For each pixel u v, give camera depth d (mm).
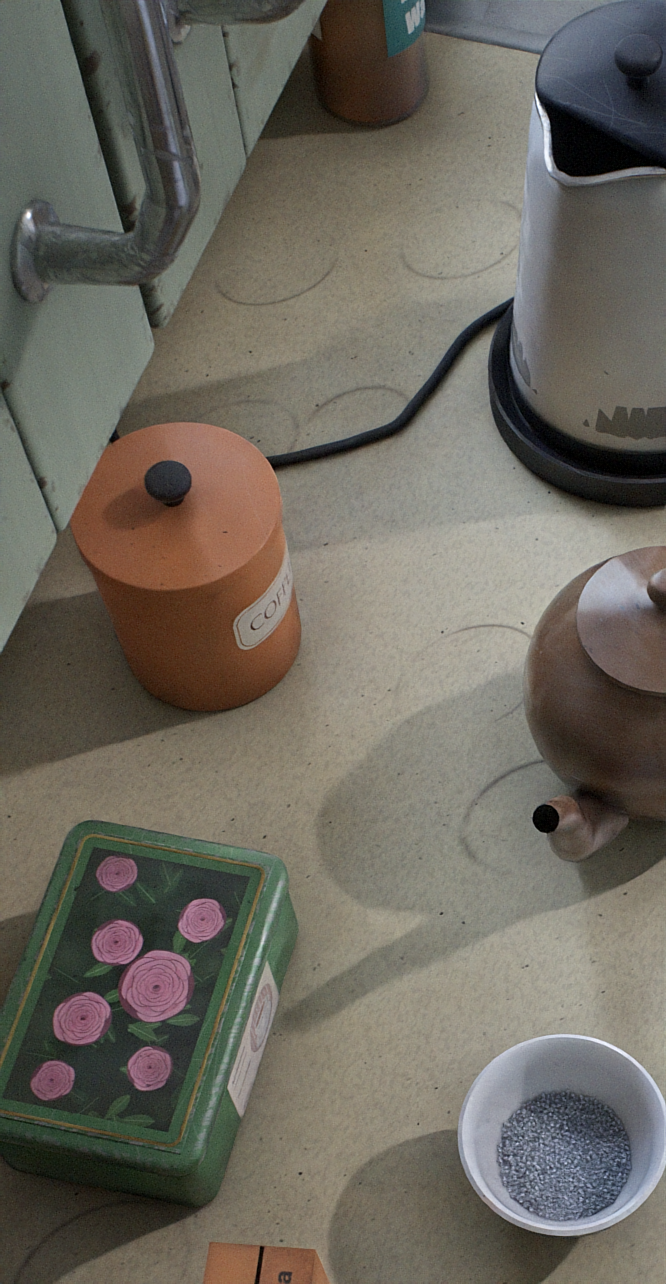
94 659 1035
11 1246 892
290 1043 937
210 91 436
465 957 957
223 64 440
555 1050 881
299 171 1196
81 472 421
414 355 1130
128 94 325
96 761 1007
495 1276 885
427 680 1029
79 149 382
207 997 874
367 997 947
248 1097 918
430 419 1108
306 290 1152
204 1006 872
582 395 1030
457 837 987
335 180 1192
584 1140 904
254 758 1008
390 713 1020
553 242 958
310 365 1126
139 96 324
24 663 1034
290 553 1066
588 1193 880
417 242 1169
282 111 1219
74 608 1050
